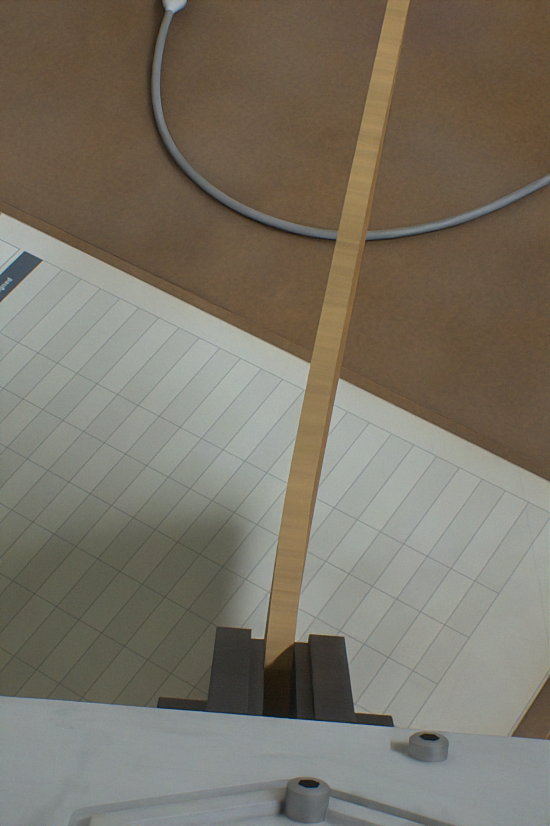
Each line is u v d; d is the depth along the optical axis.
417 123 0.666
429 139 0.660
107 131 0.662
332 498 0.545
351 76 0.684
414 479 0.550
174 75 0.684
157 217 0.632
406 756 0.161
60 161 0.652
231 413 0.567
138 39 0.698
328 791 0.146
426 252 0.621
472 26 0.705
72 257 0.612
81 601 0.520
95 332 0.589
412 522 0.539
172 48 0.695
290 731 0.165
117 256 0.620
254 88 0.679
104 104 0.673
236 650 0.231
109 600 0.520
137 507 0.542
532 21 0.707
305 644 0.241
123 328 0.590
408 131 0.663
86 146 0.657
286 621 0.243
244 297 0.607
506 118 0.668
